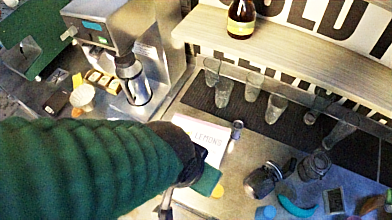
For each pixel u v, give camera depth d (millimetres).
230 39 727
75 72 1263
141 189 130
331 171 842
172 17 840
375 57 645
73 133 101
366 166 830
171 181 177
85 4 598
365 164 832
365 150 872
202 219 1588
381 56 626
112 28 573
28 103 1160
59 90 1168
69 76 1249
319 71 632
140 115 1019
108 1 590
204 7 850
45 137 82
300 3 662
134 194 128
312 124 968
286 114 1007
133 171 126
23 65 1172
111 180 101
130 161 125
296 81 963
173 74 1067
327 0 599
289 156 899
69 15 594
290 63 655
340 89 593
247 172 877
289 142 932
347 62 652
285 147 923
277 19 764
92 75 1188
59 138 88
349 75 619
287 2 686
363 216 716
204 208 811
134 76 881
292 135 946
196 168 240
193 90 1119
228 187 850
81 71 1262
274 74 1002
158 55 933
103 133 119
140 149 133
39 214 65
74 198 81
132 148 131
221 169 893
